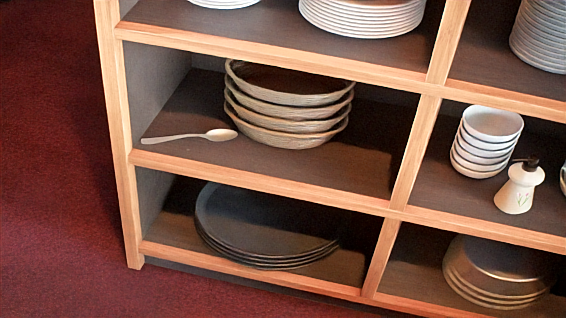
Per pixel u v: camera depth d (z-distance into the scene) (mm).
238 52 1530
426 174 1839
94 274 2276
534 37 1433
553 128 1899
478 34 1556
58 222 2406
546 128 1907
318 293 2120
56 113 2729
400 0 1479
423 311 2046
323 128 1837
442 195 1795
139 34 1566
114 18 1561
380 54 1509
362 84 1979
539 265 1992
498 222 1740
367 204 1780
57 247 2342
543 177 1669
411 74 1470
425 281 2105
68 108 2745
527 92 1437
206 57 2061
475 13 1606
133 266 2278
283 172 1846
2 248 2341
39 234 2375
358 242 2197
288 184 1822
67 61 2918
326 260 2157
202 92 2034
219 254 2149
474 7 1620
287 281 2115
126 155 1884
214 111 1986
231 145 1906
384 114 1976
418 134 1564
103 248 2339
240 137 1924
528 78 1464
